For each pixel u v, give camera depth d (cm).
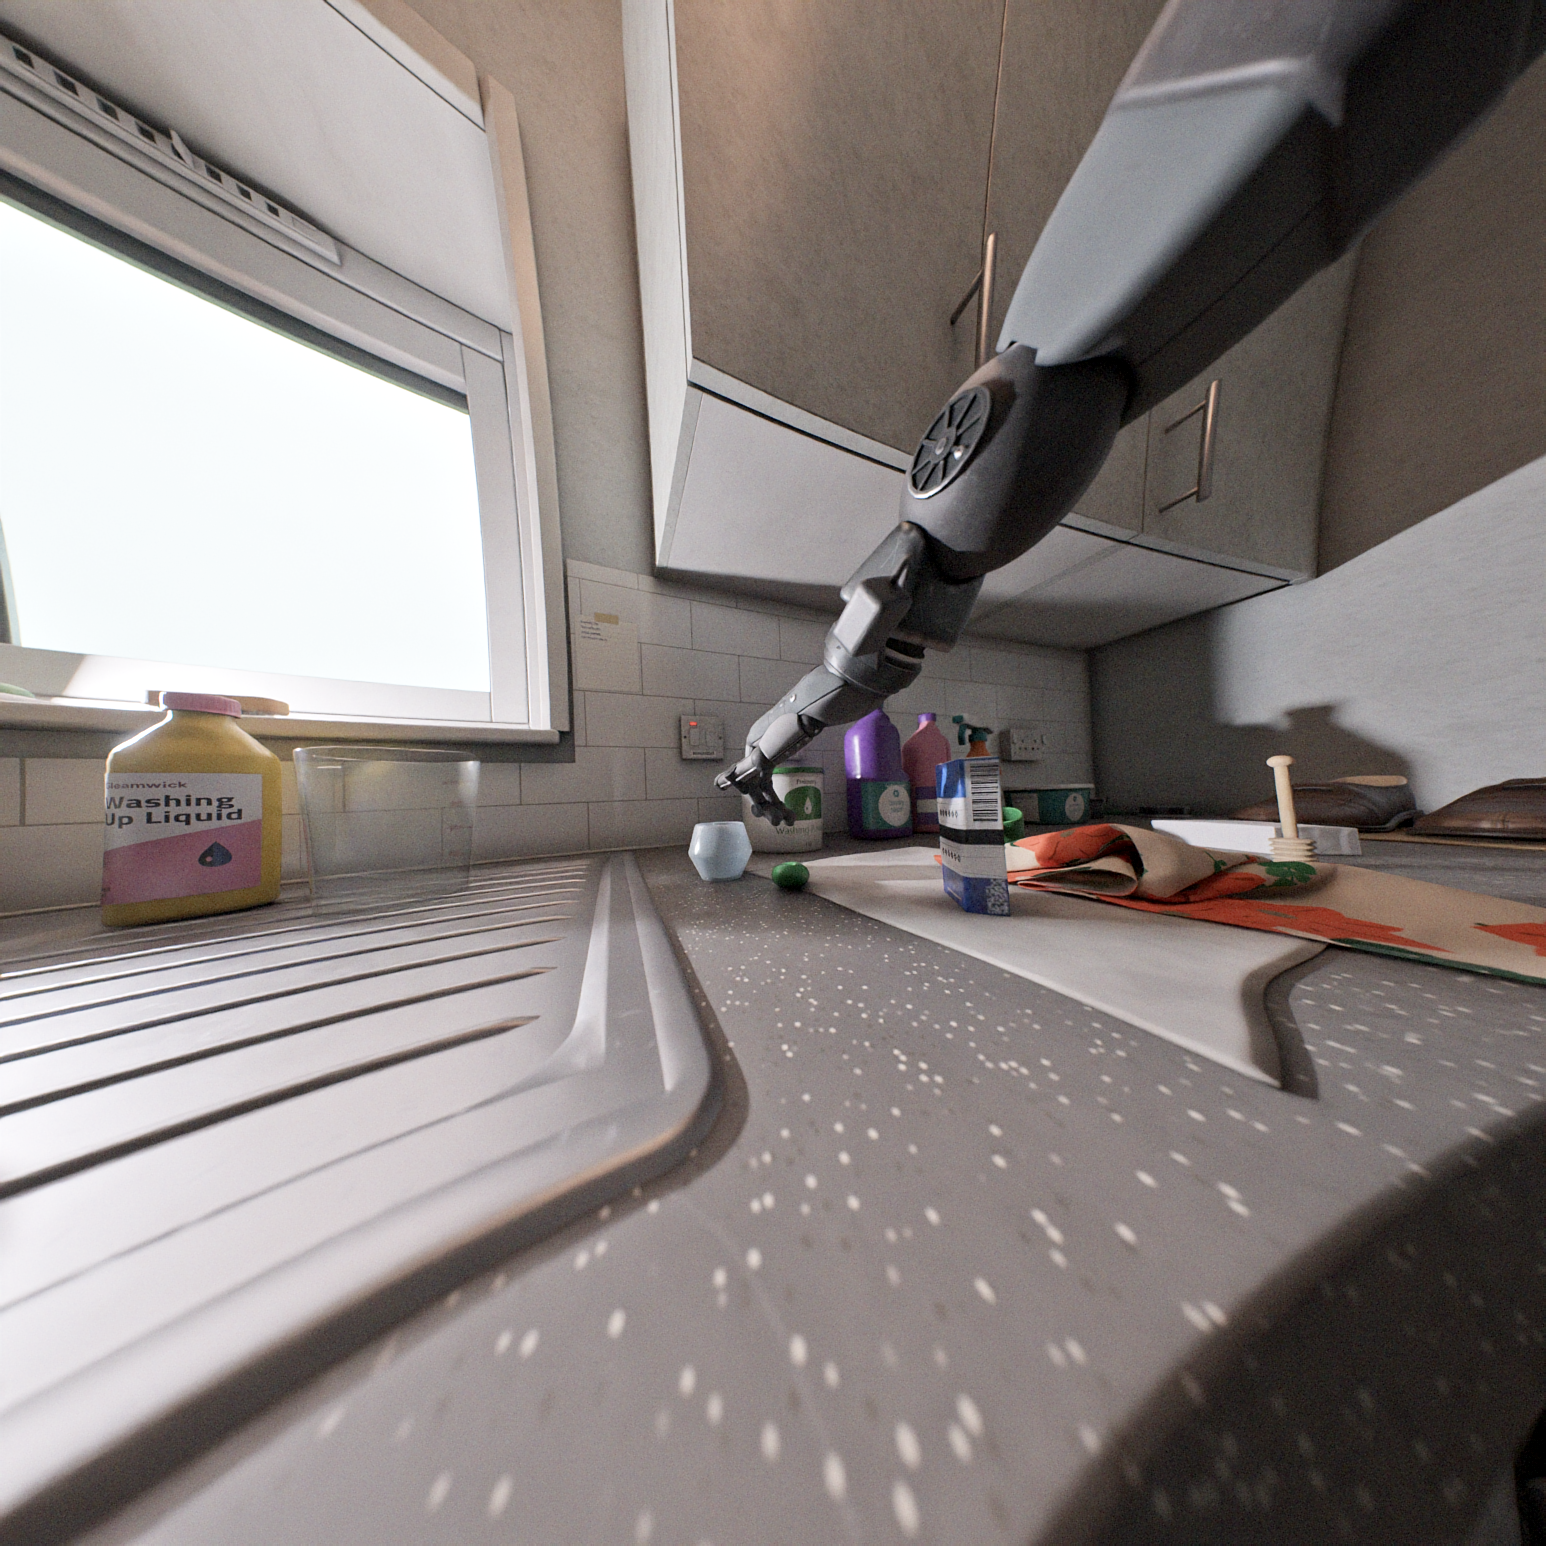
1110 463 59.6
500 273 70.5
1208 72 10.9
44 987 22.6
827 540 57.5
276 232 66.7
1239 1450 6.1
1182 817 81.8
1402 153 11.1
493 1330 6.4
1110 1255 7.1
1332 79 9.9
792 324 38.9
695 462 44.0
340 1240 7.6
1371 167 11.1
